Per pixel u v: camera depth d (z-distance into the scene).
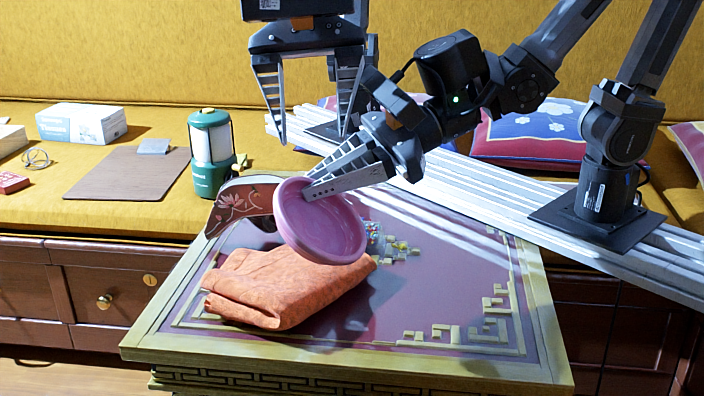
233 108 1.964
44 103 2.025
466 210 0.947
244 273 0.755
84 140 1.677
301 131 1.196
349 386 0.699
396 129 0.731
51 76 1.972
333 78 1.108
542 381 0.636
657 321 1.267
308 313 0.708
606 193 0.802
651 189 1.416
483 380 0.644
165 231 1.316
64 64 1.947
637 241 0.789
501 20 1.710
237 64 1.870
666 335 1.267
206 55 1.871
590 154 0.814
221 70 1.885
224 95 1.922
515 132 1.465
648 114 0.742
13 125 1.667
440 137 0.735
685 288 0.739
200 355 0.682
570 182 1.442
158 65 1.906
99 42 1.898
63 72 1.960
